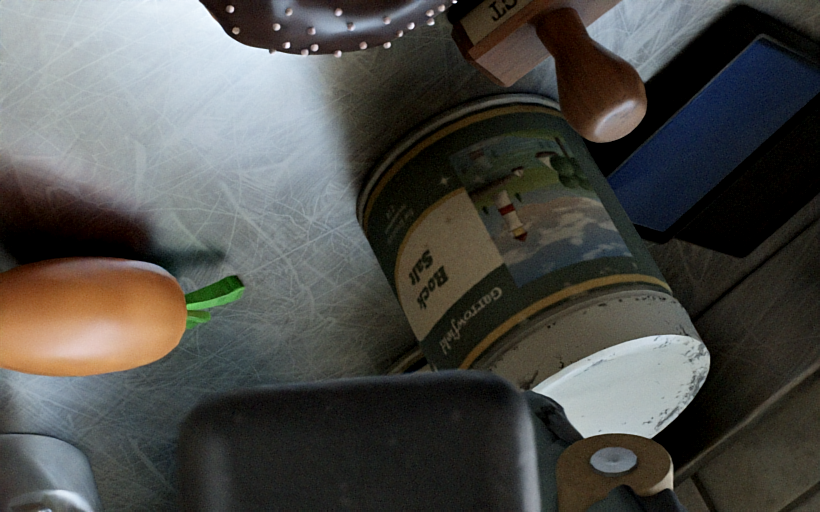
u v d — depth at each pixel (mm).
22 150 588
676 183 746
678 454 873
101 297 616
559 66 599
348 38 545
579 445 217
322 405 90
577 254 630
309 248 702
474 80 659
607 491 208
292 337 748
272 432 89
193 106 606
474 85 661
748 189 799
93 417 735
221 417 90
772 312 858
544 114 674
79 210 625
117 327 620
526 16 605
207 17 575
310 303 733
